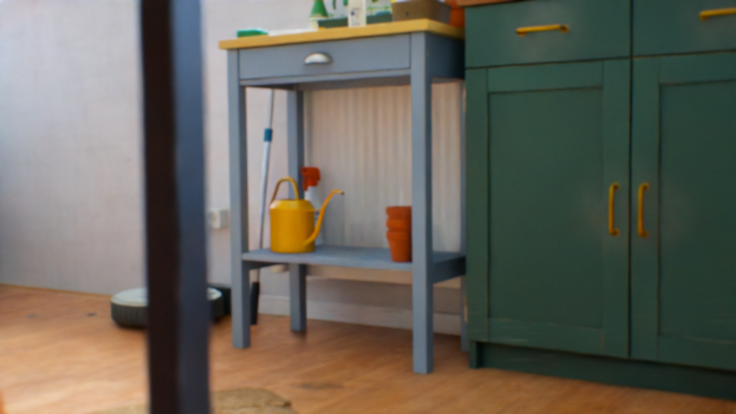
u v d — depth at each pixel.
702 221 1.756
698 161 1.754
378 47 2.028
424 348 2.003
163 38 0.532
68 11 3.199
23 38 3.336
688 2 1.741
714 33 1.719
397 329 2.519
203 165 0.553
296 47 2.150
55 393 1.886
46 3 3.258
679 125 1.769
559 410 1.721
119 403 1.803
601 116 1.850
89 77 3.160
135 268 3.090
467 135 2.005
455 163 2.279
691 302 1.775
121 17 3.060
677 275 1.787
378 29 2.005
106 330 2.555
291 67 2.161
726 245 1.735
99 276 3.188
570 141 1.888
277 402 1.735
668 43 1.765
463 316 2.228
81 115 3.193
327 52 2.103
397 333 2.464
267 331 2.511
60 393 1.885
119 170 3.106
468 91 1.998
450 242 2.304
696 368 1.818
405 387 1.898
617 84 1.821
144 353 2.252
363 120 2.419
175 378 0.541
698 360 1.767
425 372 2.005
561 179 1.903
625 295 1.836
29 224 3.376
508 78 1.946
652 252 1.802
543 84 1.905
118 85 3.086
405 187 2.362
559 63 1.886
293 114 2.474
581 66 1.859
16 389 1.923
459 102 2.268
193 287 0.547
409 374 2.008
